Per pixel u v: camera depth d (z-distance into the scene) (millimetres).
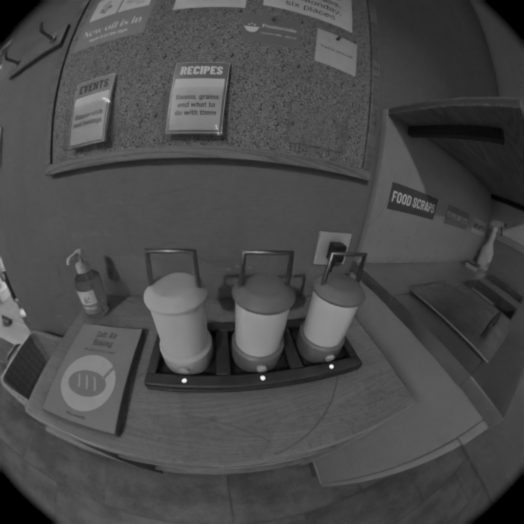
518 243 401
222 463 148
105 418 147
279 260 450
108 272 382
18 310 496
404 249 485
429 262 542
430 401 198
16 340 358
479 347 173
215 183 351
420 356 251
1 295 451
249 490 438
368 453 288
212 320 391
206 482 447
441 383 190
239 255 427
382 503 278
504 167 206
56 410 114
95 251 353
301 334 317
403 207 421
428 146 353
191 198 354
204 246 403
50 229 297
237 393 249
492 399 89
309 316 299
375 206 406
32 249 296
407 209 426
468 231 536
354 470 303
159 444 152
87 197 299
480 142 196
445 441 128
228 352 298
